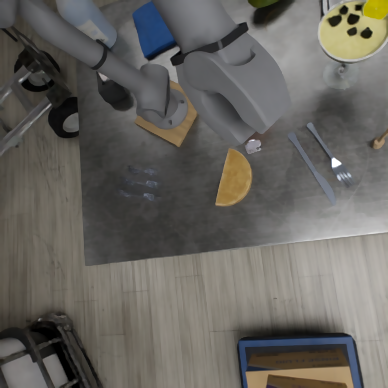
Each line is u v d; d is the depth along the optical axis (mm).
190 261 1716
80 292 1862
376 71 743
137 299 1764
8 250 2040
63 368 1716
